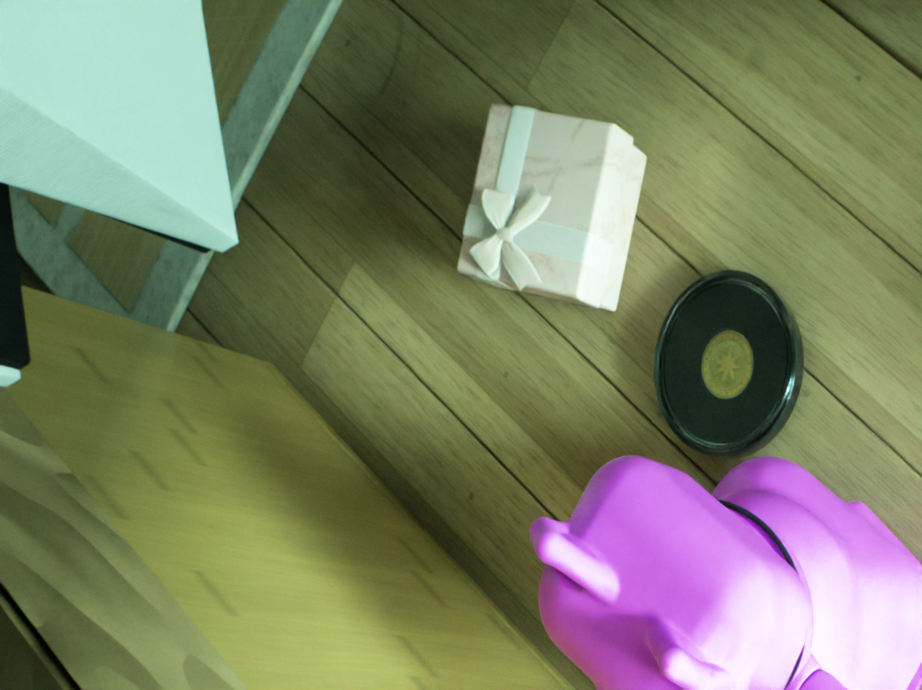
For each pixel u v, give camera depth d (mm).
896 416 600
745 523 530
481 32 670
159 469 533
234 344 711
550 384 652
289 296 701
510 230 620
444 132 674
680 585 481
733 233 625
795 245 616
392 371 680
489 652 610
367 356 685
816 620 540
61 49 133
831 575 544
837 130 611
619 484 491
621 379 641
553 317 653
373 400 683
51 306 577
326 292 694
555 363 652
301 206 700
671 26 637
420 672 551
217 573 502
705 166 630
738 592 477
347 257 690
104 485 495
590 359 646
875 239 604
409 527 657
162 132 149
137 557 332
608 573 487
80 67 136
